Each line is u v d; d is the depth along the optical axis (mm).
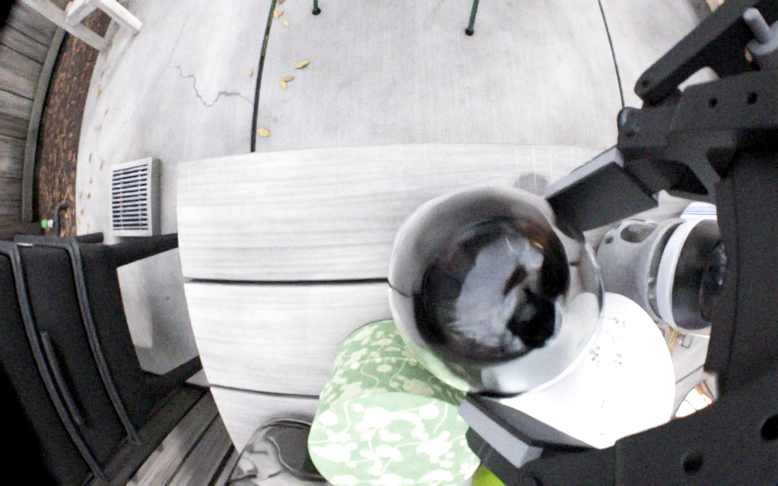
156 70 575
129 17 449
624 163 71
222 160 157
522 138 790
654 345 109
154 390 337
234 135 647
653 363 104
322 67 691
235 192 159
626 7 890
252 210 161
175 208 608
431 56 745
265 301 162
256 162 162
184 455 327
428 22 743
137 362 309
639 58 889
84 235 430
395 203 178
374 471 94
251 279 161
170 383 398
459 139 758
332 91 698
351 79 706
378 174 176
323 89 693
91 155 507
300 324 166
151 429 345
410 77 735
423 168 181
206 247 154
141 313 566
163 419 409
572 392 97
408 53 733
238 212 159
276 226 164
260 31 652
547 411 102
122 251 342
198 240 153
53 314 118
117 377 232
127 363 276
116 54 514
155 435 334
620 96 863
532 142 796
